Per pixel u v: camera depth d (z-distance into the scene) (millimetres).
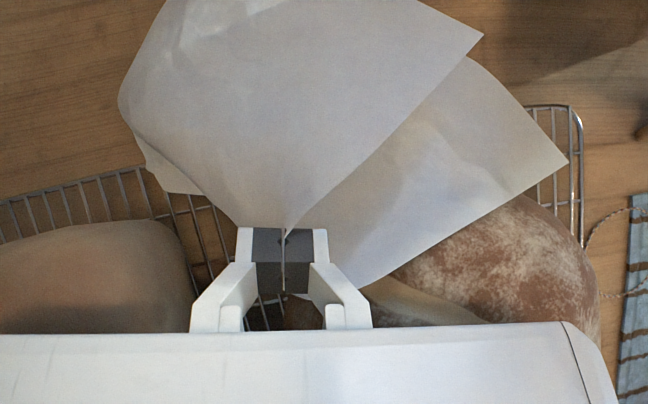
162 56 171
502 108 203
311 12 174
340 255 182
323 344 110
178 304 193
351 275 176
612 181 301
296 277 141
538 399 119
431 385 112
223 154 162
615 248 323
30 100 198
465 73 207
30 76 194
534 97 266
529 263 192
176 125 167
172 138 169
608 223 313
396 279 183
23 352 84
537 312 194
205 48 169
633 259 326
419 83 164
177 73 169
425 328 123
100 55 201
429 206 188
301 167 149
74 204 226
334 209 192
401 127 195
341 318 125
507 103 205
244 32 171
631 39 264
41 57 192
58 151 213
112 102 212
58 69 197
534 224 201
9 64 189
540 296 193
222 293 119
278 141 155
